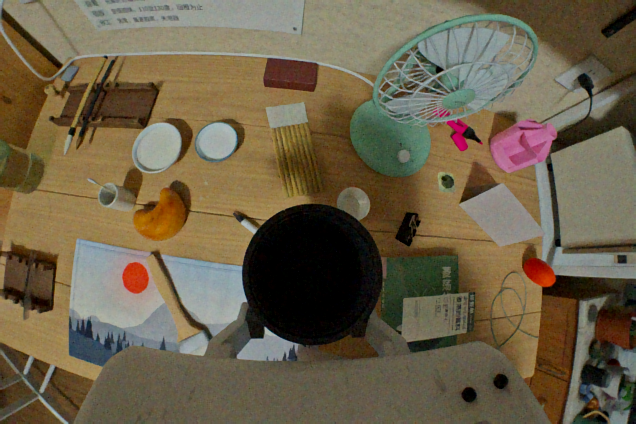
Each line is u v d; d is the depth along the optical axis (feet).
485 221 1.289
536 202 1.479
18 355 2.333
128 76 1.176
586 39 0.746
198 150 1.101
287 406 0.239
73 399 2.434
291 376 0.279
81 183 1.025
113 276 0.976
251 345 1.032
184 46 1.232
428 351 0.316
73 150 1.043
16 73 0.848
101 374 0.230
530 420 0.179
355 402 0.246
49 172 0.993
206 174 1.152
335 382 0.272
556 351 2.496
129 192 1.015
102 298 0.943
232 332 0.370
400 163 1.233
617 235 0.971
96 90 1.077
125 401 0.207
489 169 1.443
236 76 1.279
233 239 1.117
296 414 0.231
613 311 2.202
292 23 1.076
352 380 0.275
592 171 1.174
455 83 0.736
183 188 1.121
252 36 1.185
